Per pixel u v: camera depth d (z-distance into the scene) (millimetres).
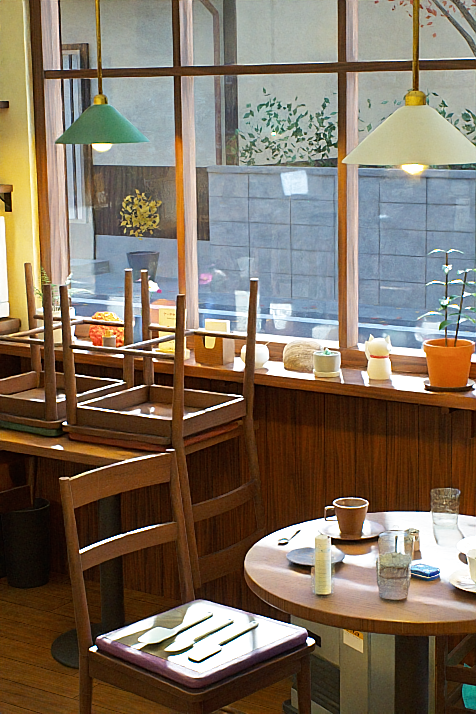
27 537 4865
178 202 4555
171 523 3515
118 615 4320
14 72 4796
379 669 3604
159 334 4461
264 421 4455
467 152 2735
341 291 4273
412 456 4180
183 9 4450
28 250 4892
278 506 4478
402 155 2704
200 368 4312
